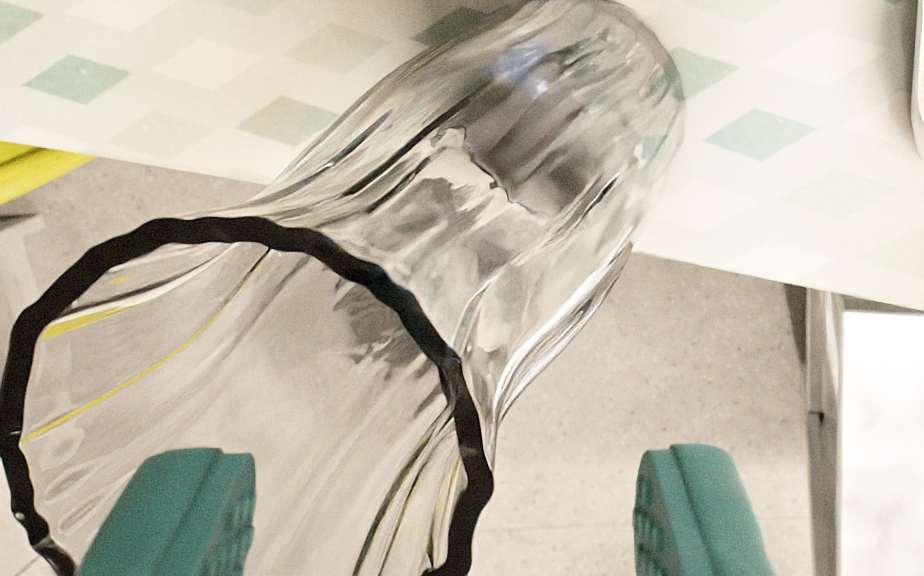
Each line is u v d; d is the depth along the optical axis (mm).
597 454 1395
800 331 1305
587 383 1371
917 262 329
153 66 352
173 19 347
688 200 336
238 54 346
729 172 331
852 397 509
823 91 319
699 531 109
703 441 1366
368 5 335
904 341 497
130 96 356
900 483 517
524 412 1396
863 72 316
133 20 349
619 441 1385
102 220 1415
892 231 328
